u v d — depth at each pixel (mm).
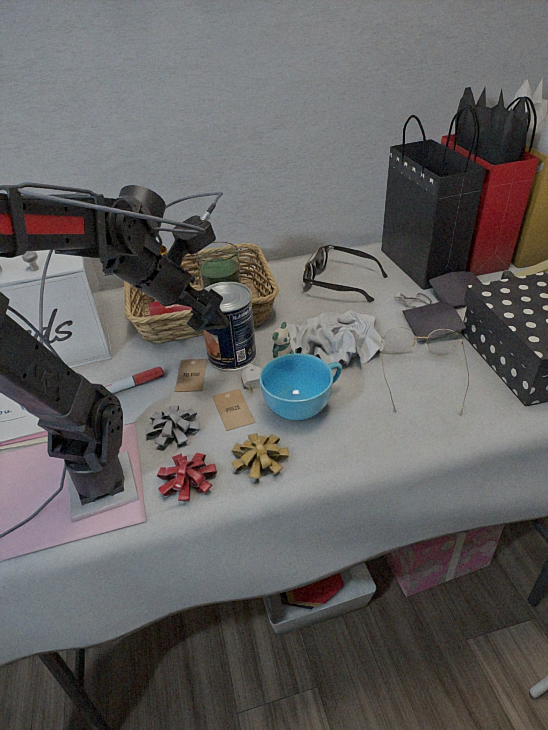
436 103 1070
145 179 1011
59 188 500
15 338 479
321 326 901
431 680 1184
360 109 1037
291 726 1130
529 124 954
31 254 794
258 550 720
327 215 1156
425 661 1213
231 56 925
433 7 963
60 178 972
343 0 919
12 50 843
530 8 1009
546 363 726
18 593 644
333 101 1015
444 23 984
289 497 690
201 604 773
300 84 981
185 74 923
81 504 678
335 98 1012
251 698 1174
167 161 1001
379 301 1016
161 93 931
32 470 736
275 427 776
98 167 977
